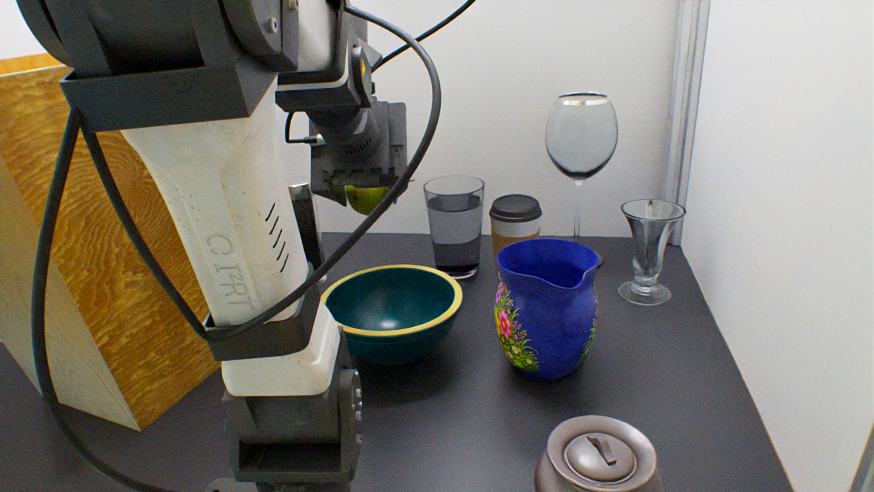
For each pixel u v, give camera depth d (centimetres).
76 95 22.9
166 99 23.2
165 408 57.0
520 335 54.2
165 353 55.6
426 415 54.2
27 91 39.0
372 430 52.8
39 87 39.7
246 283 29.8
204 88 23.0
